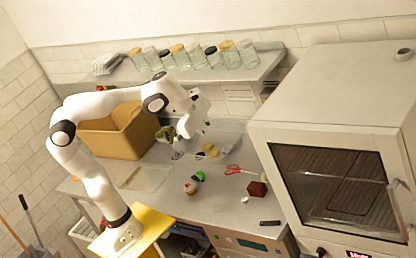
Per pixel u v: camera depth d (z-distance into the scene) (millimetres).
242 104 2949
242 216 2512
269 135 2029
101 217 3496
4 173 3791
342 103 1936
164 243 3245
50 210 4070
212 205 2663
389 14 2124
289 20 2417
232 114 3051
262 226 2406
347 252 2212
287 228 2370
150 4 2866
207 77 2611
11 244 3857
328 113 1922
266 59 2513
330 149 1890
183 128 2305
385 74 1972
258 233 2382
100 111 2278
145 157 3283
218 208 2627
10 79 3787
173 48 2749
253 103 2894
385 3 2104
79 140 3879
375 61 2068
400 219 1824
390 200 1795
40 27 3620
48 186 4047
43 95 3978
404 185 1800
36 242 3999
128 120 3569
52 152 2383
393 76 1942
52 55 3753
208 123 2411
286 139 1989
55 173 4084
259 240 2479
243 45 2442
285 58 2567
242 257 2676
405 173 1764
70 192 3309
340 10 2237
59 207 4125
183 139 3272
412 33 2116
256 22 2532
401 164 1750
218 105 3071
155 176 3068
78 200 3467
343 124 1842
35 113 3939
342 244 2206
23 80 3858
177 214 2717
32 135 3931
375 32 2205
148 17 2941
